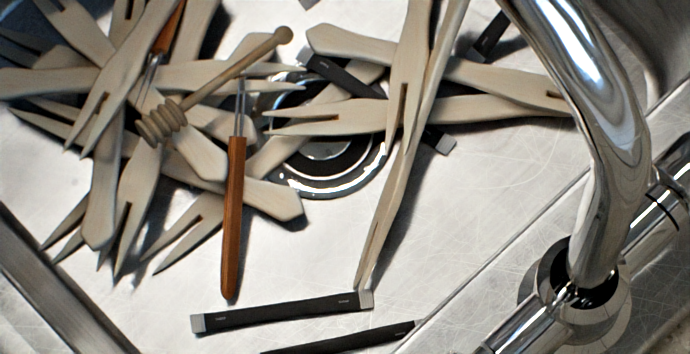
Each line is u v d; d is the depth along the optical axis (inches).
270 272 43.28
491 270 35.75
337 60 44.04
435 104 43.28
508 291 35.69
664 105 36.26
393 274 43.26
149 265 43.31
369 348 42.99
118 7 43.67
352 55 43.24
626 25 43.85
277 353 42.63
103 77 42.01
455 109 43.31
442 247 43.36
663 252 35.80
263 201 42.91
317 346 42.67
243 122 42.59
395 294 43.19
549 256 32.89
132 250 43.37
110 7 44.31
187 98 41.77
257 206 42.92
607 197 25.15
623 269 32.87
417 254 43.33
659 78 43.81
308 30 43.32
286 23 44.22
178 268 43.30
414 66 42.72
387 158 43.64
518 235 35.91
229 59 43.48
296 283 43.23
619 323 35.26
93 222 42.06
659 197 33.63
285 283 43.24
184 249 43.19
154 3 42.83
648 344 35.49
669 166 33.51
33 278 38.76
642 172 24.40
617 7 43.45
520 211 43.48
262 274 43.27
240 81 42.60
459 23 42.47
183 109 41.71
